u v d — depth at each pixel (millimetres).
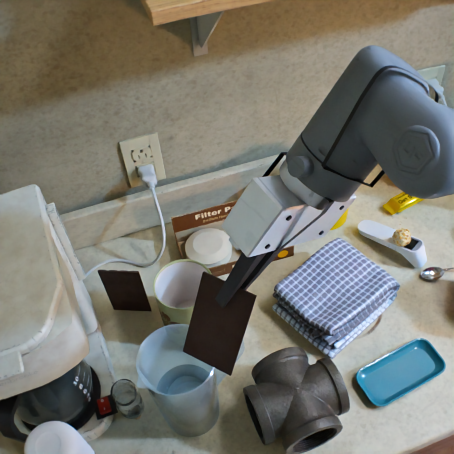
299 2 848
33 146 891
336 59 963
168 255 1053
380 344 920
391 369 885
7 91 797
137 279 898
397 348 897
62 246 780
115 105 887
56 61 789
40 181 953
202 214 1027
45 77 802
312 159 485
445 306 959
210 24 738
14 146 877
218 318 651
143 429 848
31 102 827
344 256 949
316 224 566
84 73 821
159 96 903
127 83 862
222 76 914
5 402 688
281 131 1058
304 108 1031
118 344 941
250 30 861
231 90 943
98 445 834
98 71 827
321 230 592
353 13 896
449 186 403
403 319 947
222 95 945
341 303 894
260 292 994
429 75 1060
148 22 792
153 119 935
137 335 951
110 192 1031
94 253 1064
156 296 851
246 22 847
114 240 1081
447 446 1068
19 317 605
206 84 916
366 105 437
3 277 640
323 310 896
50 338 608
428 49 1012
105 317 975
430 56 1028
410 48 996
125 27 785
